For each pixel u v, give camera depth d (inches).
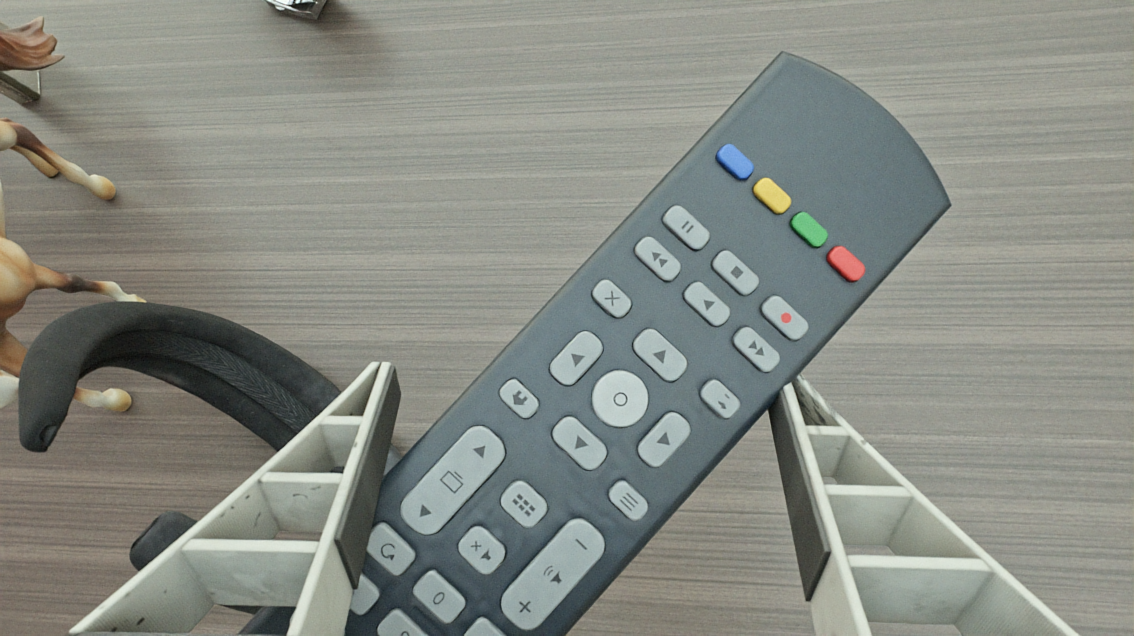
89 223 16.10
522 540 6.06
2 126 13.60
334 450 6.13
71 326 9.97
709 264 6.22
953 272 13.19
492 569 5.99
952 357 12.88
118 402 14.59
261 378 13.33
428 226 14.90
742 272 6.18
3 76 16.13
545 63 15.32
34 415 8.52
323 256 15.10
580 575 6.00
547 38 15.45
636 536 6.11
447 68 15.64
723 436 6.17
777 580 12.51
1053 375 12.58
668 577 12.77
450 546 6.04
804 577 5.45
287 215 15.43
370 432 5.86
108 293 14.74
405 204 15.09
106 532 14.48
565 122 14.96
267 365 13.28
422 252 14.80
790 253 6.25
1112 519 11.99
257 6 16.71
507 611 5.97
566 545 6.01
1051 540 12.04
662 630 12.60
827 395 13.04
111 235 15.95
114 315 10.86
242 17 16.71
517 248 14.52
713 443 6.16
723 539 12.77
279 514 5.73
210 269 15.42
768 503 12.80
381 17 16.16
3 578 14.58
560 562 6.01
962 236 13.31
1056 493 12.18
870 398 12.93
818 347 6.25
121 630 4.80
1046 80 13.70
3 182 16.66
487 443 6.04
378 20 16.16
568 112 15.00
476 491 6.07
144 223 15.90
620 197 14.43
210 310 15.21
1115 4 13.83
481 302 14.38
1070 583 11.87
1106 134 13.33
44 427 8.53
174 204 15.89
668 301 6.20
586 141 14.80
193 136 16.20
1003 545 12.13
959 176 13.55
